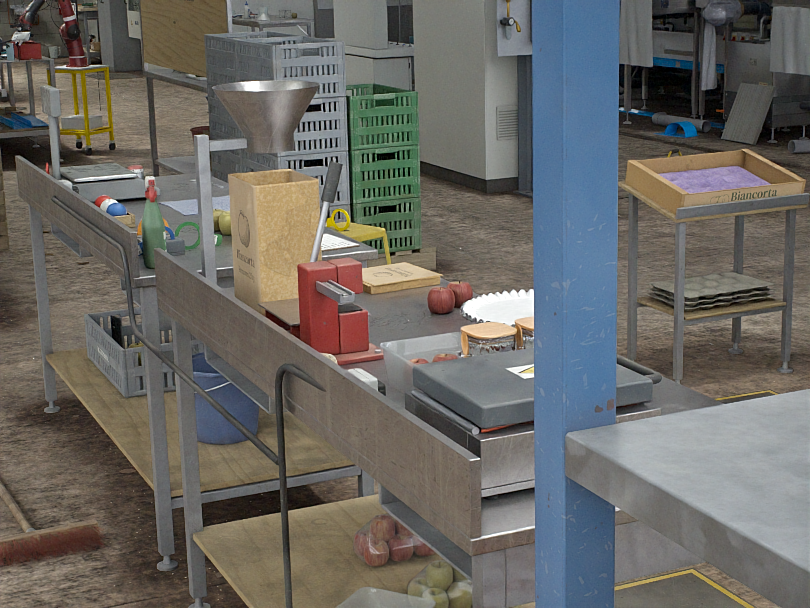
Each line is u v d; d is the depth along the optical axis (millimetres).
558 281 916
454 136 11054
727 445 902
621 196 10433
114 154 13204
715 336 6771
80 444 5526
